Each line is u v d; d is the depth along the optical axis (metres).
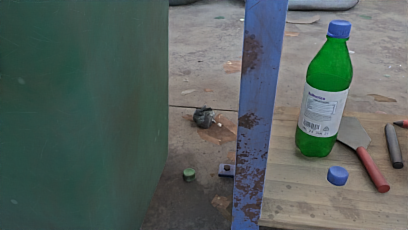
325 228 0.471
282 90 1.206
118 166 0.514
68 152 0.404
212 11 2.042
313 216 0.485
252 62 0.354
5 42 0.322
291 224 0.477
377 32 1.719
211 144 0.940
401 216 0.485
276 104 1.124
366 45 1.569
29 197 0.463
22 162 0.422
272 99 0.374
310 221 0.477
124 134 0.522
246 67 0.358
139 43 0.539
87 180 0.441
